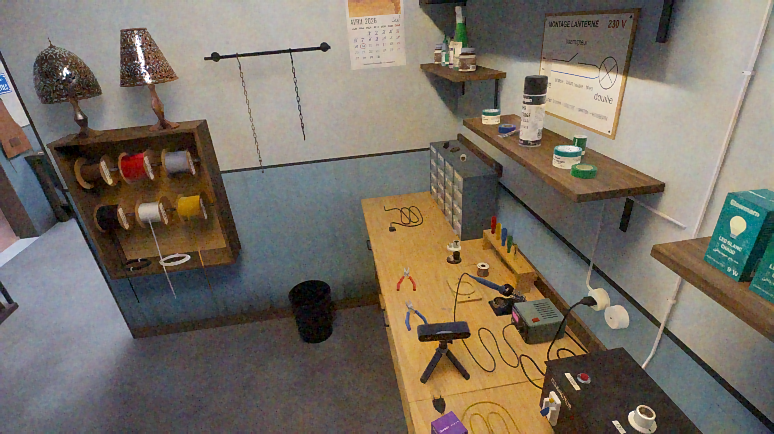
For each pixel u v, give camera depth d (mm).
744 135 677
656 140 875
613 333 1111
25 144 4156
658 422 815
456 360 1152
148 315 2596
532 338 1242
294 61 2020
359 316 2718
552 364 975
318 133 2208
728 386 766
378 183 2398
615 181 888
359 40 2010
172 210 2168
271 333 2625
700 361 827
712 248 577
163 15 1844
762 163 653
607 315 1077
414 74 2135
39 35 1804
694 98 766
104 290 3220
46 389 2306
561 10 1159
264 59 1996
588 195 845
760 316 480
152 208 2116
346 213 2460
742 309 502
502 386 1129
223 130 2126
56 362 2505
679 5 769
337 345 2485
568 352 1219
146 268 2268
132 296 2514
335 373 2284
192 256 2356
